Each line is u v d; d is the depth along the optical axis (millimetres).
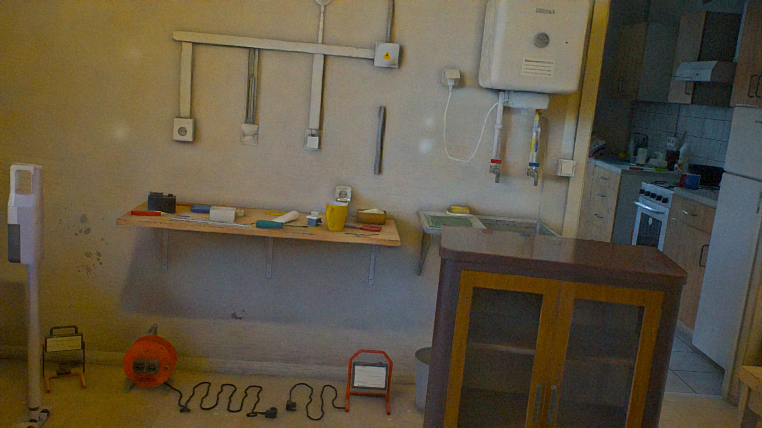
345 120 3102
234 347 3285
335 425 2907
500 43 2748
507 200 3206
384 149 3135
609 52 6774
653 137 6374
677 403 3431
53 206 3118
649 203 5001
